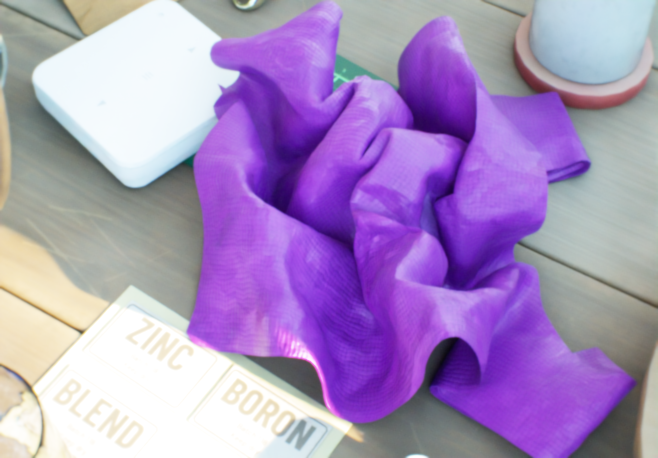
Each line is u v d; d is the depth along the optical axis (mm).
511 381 616
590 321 658
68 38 793
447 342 647
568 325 656
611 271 681
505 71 785
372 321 647
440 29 707
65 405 613
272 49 673
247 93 725
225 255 635
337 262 637
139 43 758
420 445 606
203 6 818
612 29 727
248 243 613
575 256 687
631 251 691
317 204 645
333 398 612
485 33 808
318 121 662
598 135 750
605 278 678
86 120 713
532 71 768
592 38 733
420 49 709
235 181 625
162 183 714
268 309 594
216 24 806
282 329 589
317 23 675
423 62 706
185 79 736
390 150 618
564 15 731
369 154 625
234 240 625
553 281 675
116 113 717
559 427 594
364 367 630
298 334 589
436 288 568
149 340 640
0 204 649
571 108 764
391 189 622
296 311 596
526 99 751
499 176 634
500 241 663
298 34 672
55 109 729
